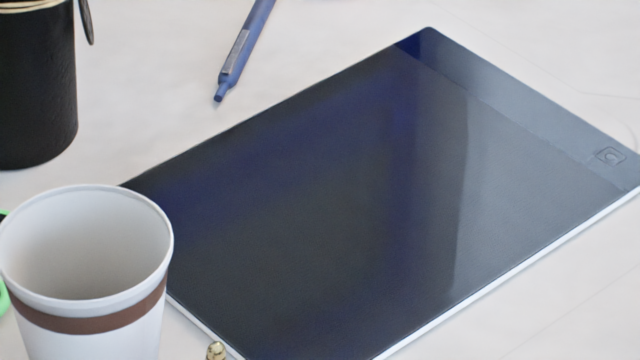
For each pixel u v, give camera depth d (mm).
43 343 675
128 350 680
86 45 924
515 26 944
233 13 950
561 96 894
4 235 683
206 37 931
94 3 957
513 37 935
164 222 689
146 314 674
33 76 807
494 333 756
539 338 753
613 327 759
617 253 798
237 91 893
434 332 756
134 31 935
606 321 762
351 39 931
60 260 717
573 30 942
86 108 880
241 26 940
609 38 937
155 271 663
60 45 810
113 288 728
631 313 766
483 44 930
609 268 790
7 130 822
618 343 751
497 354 745
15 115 817
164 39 929
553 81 904
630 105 889
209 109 881
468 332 756
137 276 718
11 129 822
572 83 903
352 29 939
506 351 747
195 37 931
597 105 888
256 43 927
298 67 910
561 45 930
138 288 656
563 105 888
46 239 708
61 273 720
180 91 892
